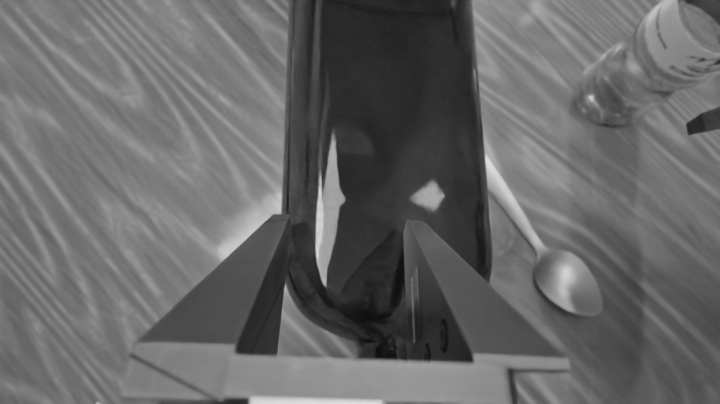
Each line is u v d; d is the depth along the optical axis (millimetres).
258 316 114
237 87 410
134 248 383
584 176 410
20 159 392
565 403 377
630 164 413
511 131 414
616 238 402
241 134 403
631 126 419
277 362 83
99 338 371
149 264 382
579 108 420
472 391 82
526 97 420
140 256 383
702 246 403
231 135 403
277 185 397
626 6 439
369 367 83
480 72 422
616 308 392
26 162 392
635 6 439
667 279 397
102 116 401
